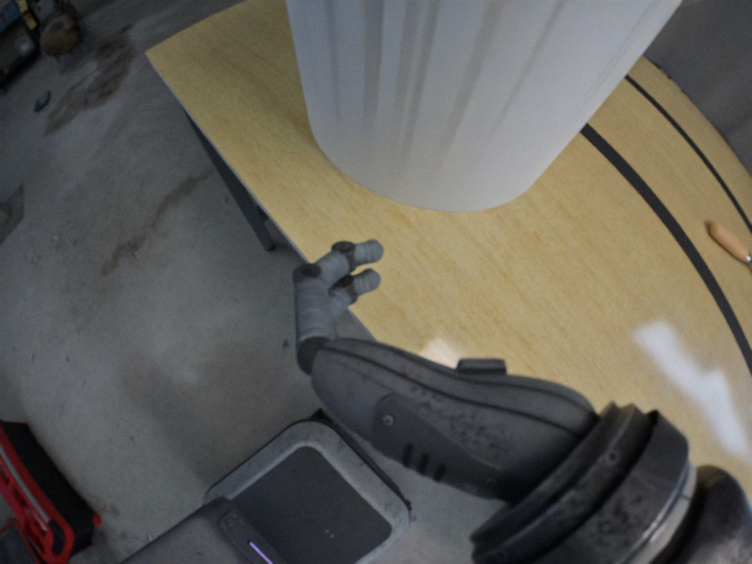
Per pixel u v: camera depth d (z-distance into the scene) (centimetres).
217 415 91.8
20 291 98.2
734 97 32.5
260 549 22.9
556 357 23.9
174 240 110.3
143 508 77.7
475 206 26.9
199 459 86.5
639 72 42.1
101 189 117.0
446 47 12.5
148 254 108.0
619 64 12.0
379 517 64.1
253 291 105.7
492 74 13.3
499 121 16.4
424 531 83.0
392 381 8.3
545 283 25.9
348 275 16.3
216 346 99.0
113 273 104.6
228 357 98.2
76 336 95.2
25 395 83.6
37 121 136.3
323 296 12.8
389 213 27.2
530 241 27.2
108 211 113.4
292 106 31.1
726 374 23.5
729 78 30.5
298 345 11.2
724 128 39.7
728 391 22.8
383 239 26.4
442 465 7.1
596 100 15.5
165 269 106.4
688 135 37.2
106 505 75.3
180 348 97.8
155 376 94.0
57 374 89.2
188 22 166.3
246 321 102.3
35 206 113.3
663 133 35.8
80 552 64.5
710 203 32.1
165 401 91.6
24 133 133.0
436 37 12.1
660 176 32.1
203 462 86.3
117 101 137.4
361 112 19.3
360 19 12.7
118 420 87.3
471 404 7.2
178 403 91.9
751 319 26.2
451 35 11.7
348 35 14.0
